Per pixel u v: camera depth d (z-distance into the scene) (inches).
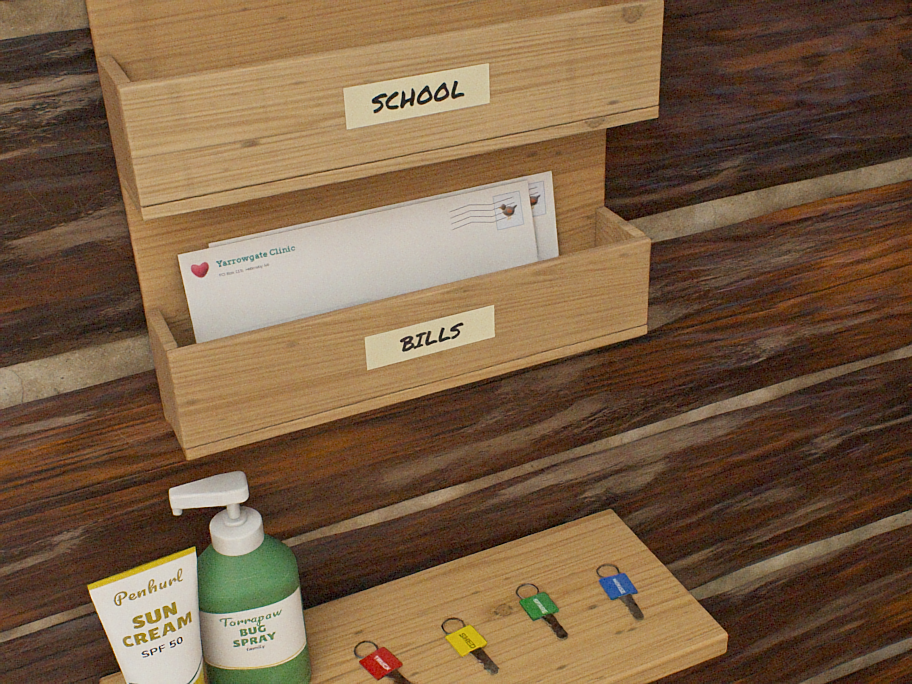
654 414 38.97
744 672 47.58
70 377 29.87
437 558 37.86
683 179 34.99
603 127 29.24
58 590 32.15
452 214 31.12
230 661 31.41
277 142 25.80
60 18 26.02
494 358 31.06
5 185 26.81
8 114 26.17
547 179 32.10
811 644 48.84
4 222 27.16
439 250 31.17
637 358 37.42
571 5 30.13
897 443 45.31
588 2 30.29
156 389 30.82
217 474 32.70
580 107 28.70
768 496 43.50
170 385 27.96
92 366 30.00
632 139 33.41
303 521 34.77
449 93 27.02
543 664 33.54
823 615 48.26
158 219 28.03
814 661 49.54
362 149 26.74
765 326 39.41
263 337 27.84
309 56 25.31
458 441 35.89
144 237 28.09
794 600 46.85
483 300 30.07
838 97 36.12
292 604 31.26
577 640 34.31
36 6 25.70
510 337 30.98
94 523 31.70
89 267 28.41
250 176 25.89
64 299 28.52
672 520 41.64
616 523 38.82
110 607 28.37
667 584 36.22
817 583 47.07
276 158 25.96
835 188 38.27
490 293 30.06
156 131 24.57
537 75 27.79
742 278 37.98
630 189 34.20
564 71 28.05
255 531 30.19
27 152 26.68
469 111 27.46
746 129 35.22
